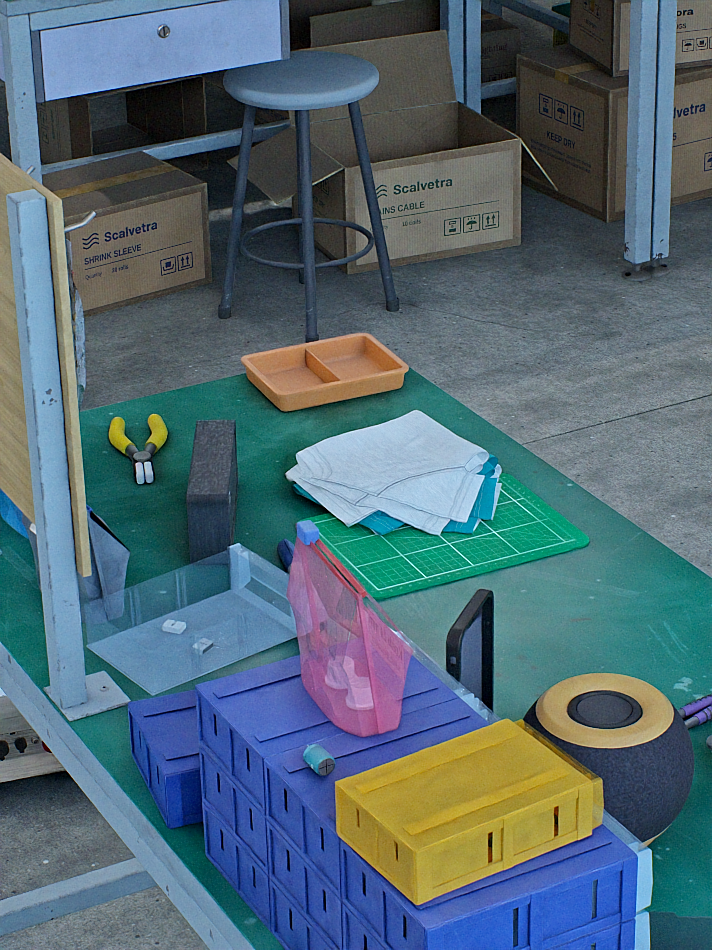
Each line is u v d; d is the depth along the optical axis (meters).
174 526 2.366
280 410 2.605
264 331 4.765
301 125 4.559
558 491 2.416
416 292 4.931
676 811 1.835
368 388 2.627
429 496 2.357
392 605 2.215
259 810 1.740
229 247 4.766
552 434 4.310
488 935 1.556
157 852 1.910
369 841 1.580
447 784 1.591
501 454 2.495
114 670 2.121
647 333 4.713
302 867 1.688
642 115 4.812
